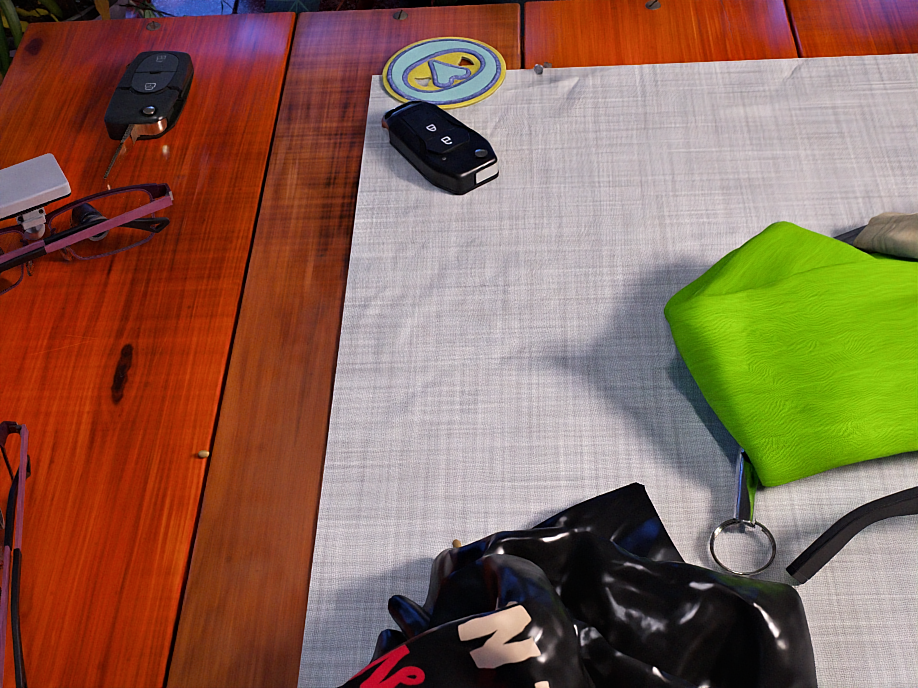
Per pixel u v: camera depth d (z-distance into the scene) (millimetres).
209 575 613
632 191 776
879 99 820
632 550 584
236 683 574
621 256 739
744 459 624
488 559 525
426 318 716
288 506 637
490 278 734
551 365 687
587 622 545
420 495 635
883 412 605
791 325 633
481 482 638
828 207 755
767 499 620
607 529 598
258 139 835
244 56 899
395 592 599
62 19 1692
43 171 735
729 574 594
